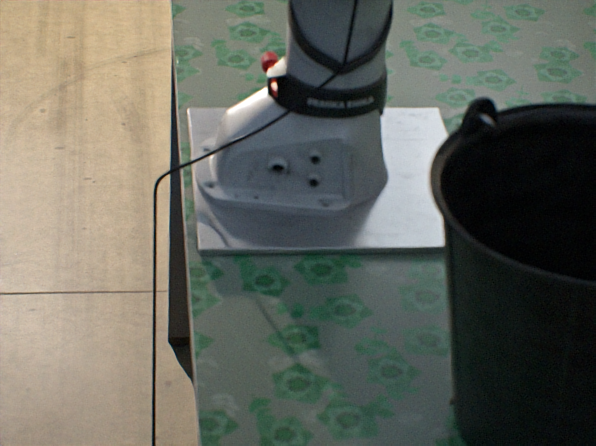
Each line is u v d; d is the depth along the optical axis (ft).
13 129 11.702
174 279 9.508
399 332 5.822
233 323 5.815
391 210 6.410
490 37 7.723
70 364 9.574
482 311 4.897
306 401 5.486
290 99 6.273
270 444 5.301
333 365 5.650
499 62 7.523
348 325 5.840
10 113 11.882
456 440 5.363
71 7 13.309
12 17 13.115
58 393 9.355
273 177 6.313
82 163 11.376
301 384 5.558
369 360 5.683
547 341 4.790
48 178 11.198
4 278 10.232
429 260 6.196
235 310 5.878
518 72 7.454
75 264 10.393
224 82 7.236
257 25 7.700
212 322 5.814
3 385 9.387
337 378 5.594
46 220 10.781
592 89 7.360
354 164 6.338
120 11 13.293
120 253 10.518
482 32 7.761
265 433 5.343
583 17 7.949
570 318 4.705
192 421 9.219
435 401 5.520
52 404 9.274
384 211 6.401
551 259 5.581
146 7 13.374
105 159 11.434
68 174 11.252
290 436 5.338
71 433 9.082
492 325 4.888
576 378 4.845
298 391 5.527
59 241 10.592
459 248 4.878
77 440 9.037
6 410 9.210
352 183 6.368
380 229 6.297
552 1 8.076
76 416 9.201
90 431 9.104
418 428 5.403
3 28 12.954
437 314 5.921
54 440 9.027
